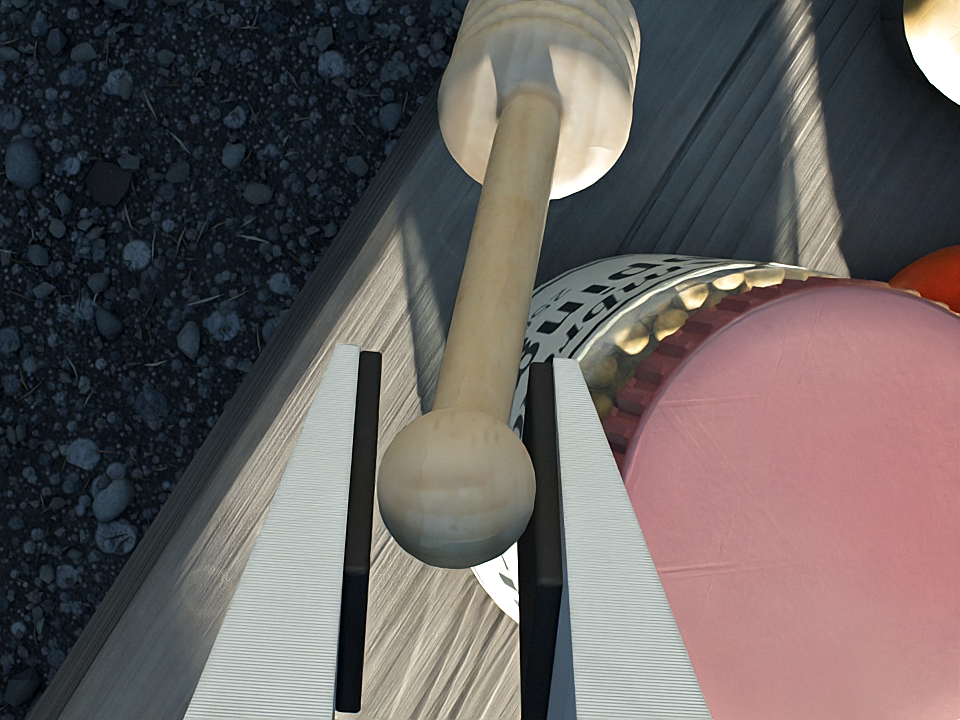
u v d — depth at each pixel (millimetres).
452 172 503
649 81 511
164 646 495
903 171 526
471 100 265
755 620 394
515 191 239
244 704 172
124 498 1233
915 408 398
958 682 403
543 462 206
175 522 503
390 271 501
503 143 251
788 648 396
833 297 394
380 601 504
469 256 229
